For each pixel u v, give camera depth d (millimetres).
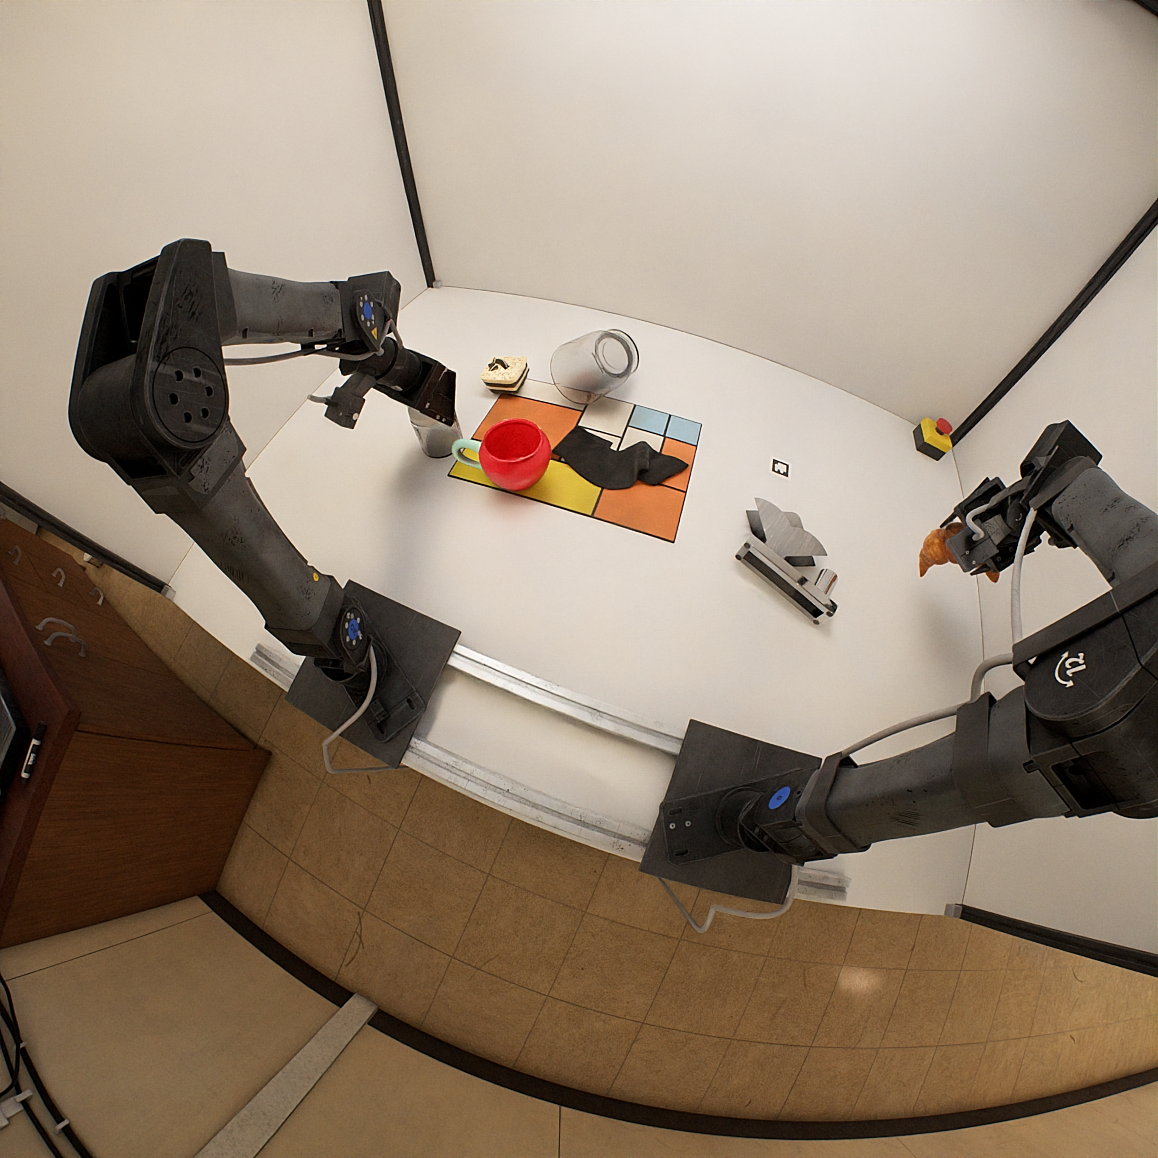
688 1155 432
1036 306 411
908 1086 530
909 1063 575
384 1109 405
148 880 570
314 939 797
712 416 711
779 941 850
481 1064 647
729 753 426
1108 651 93
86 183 182
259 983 584
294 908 833
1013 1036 528
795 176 464
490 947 848
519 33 365
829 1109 538
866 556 591
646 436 675
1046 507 219
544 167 591
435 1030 706
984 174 308
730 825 351
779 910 304
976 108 241
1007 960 689
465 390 723
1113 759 81
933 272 482
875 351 672
